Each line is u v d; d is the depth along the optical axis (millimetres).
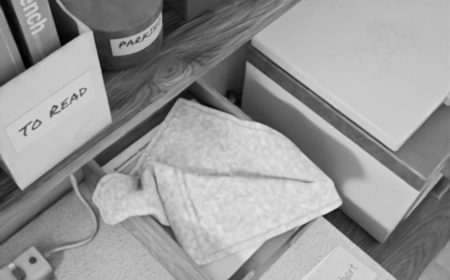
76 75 438
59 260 931
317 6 1066
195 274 801
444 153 925
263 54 1030
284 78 1014
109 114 509
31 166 467
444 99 970
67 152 495
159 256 905
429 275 1733
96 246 947
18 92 400
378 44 1018
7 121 410
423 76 980
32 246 912
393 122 922
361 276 936
